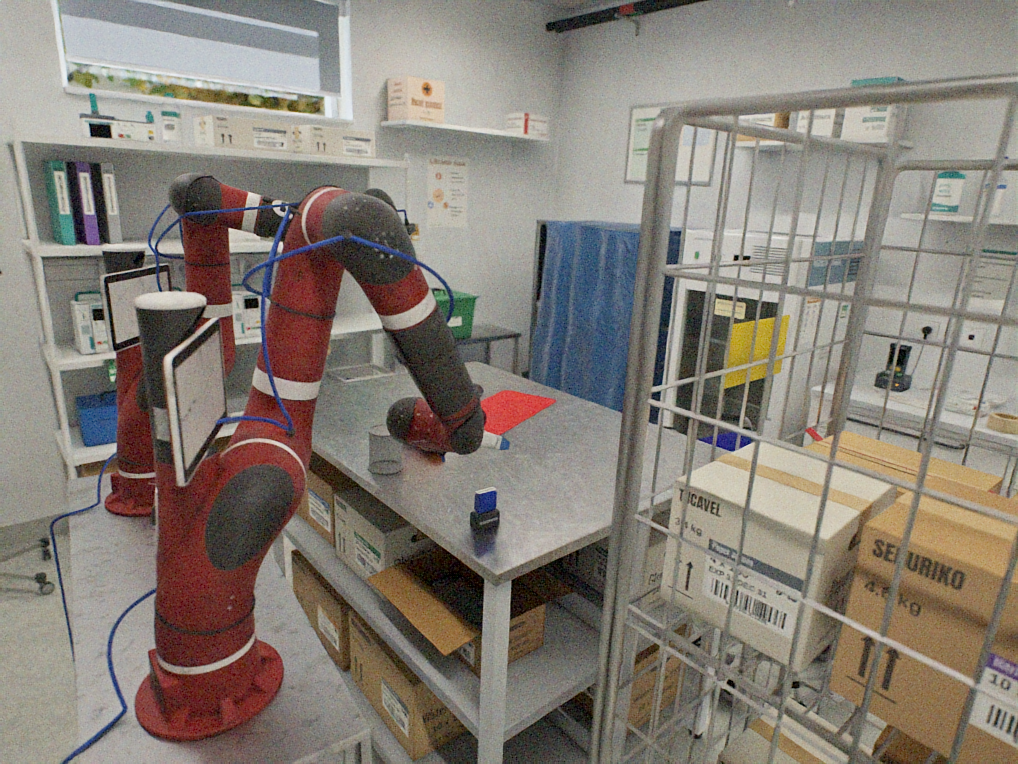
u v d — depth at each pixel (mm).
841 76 3005
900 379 2704
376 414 1997
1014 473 1282
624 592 1039
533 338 3994
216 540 854
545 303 3857
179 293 840
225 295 1612
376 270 874
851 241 1343
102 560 1310
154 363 810
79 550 1341
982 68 2603
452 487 1527
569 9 4151
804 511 936
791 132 1071
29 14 2517
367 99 3482
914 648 801
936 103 2739
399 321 933
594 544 1826
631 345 945
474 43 3822
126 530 1425
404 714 1734
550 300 3821
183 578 865
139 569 1285
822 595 906
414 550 1777
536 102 4227
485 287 4328
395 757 1748
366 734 929
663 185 862
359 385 2282
